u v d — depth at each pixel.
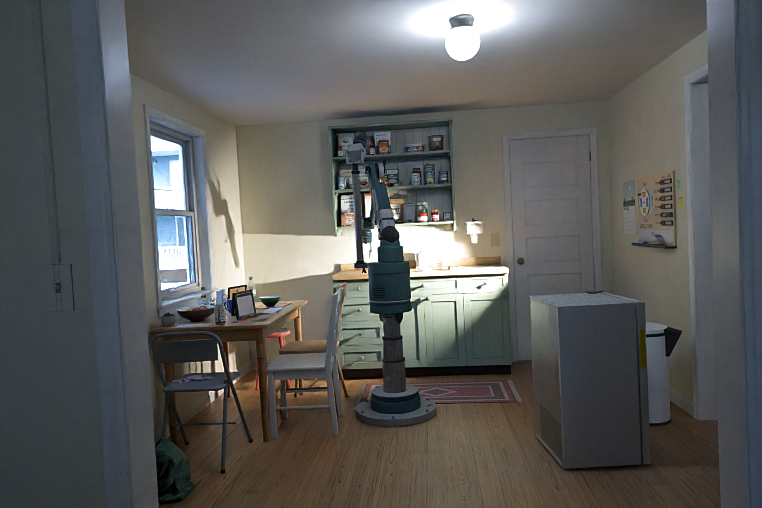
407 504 2.738
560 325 2.972
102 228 1.378
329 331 3.657
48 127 1.379
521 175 5.297
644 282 4.486
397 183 5.141
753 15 1.221
